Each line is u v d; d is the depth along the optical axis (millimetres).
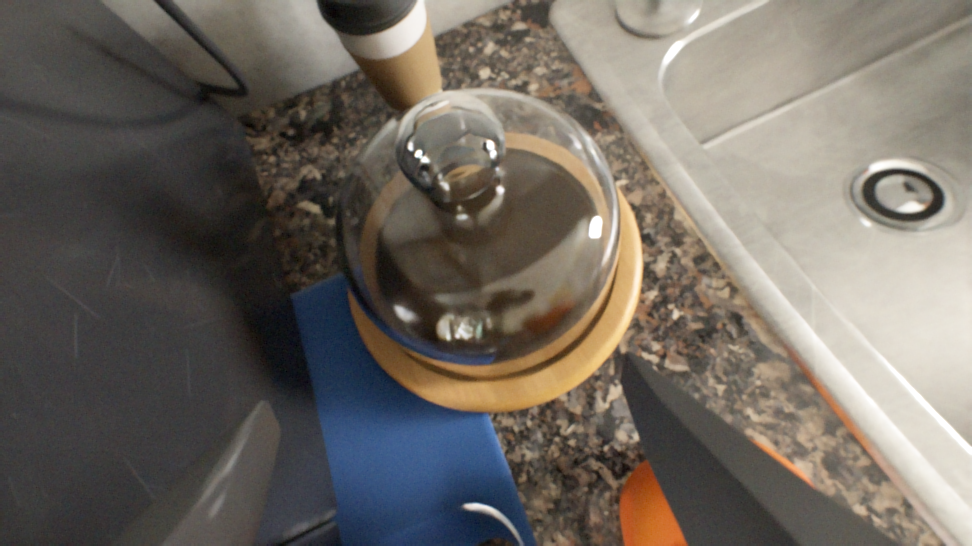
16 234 147
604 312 261
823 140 487
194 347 188
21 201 153
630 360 95
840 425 242
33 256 148
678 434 79
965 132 472
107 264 169
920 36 508
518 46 367
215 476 73
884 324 415
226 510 75
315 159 349
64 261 155
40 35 200
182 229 216
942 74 498
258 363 222
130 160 207
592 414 256
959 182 453
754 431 244
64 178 172
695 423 77
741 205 290
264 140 361
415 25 273
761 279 270
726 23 350
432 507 247
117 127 211
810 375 250
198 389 180
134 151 212
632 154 316
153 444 154
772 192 472
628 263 271
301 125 363
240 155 313
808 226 455
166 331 178
